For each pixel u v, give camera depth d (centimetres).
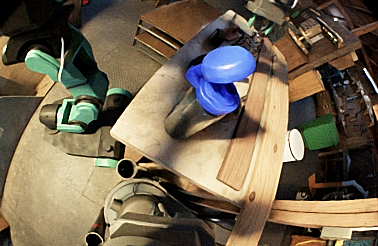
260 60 65.2
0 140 39.5
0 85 24.5
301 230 223.2
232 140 47.2
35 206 69.6
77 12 70.5
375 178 138.7
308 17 161.8
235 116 40.9
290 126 233.3
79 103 46.9
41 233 67.0
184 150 40.8
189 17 109.2
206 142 44.2
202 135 43.9
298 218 43.2
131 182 68.9
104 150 87.9
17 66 36.3
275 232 181.3
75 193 90.7
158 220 15.4
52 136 73.9
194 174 41.1
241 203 47.1
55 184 83.2
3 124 39.1
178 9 105.4
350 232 21.8
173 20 99.6
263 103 57.5
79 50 31.9
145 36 115.9
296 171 223.6
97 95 49.3
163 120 39.3
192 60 42.7
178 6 106.5
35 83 70.8
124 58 120.6
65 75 29.2
